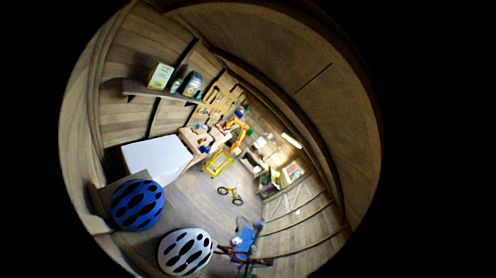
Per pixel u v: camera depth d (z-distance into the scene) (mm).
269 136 3726
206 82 1260
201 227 1257
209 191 2059
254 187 3375
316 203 1114
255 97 1810
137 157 779
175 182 1681
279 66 364
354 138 132
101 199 103
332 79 129
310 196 1427
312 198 1308
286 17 56
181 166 1274
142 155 843
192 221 1268
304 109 507
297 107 568
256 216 2219
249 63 617
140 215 155
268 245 1087
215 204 1869
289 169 3628
